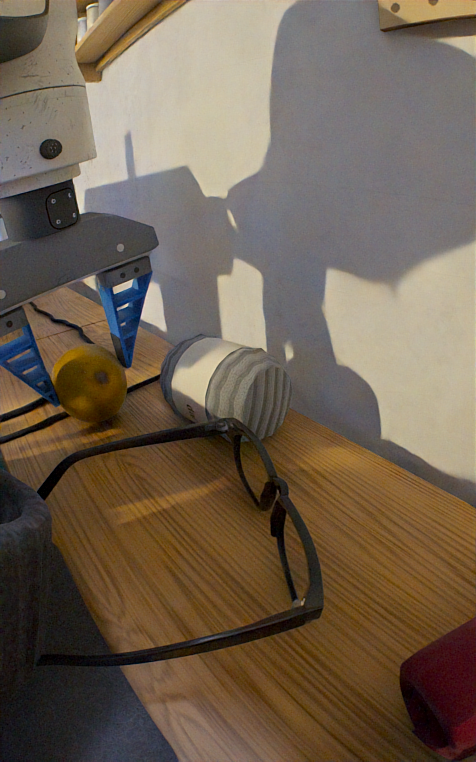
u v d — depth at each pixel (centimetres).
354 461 26.5
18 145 17.4
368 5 18.5
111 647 15.3
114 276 28.2
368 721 11.8
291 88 26.1
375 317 28.0
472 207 19.6
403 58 18.8
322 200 28.1
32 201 20.8
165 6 31.7
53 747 10.6
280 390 27.5
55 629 15.6
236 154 33.6
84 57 44.9
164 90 38.7
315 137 26.3
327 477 25.3
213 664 14.6
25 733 10.9
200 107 35.0
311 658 14.6
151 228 28.3
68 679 13.4
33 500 13.4
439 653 10.5
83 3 40.1
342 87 22.9
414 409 27.6
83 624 16.0
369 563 18.9
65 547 20.6
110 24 35.6
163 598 17.7
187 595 17.9
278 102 27.6
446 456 26.4
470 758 9.5
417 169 21.4
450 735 8.3
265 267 35.8
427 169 20.9
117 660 11.7
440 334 24.2
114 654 11.8
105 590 18.1
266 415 27.0
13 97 15.9
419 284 24.2
